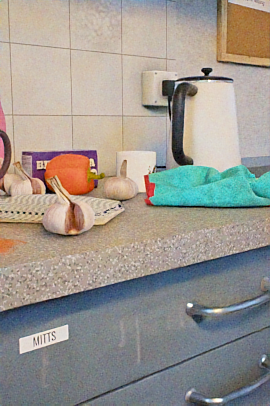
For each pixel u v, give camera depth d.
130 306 0.627
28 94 1.146
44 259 0.499
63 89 1.202
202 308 0.683
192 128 1.034
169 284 0.666
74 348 0.580
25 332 0.538
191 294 0.695
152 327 0.655
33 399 0.553
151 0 1.342
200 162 1.031
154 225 0.666
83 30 1.220
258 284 0.789
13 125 1.131
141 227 0.653
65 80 1.203
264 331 0.812
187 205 0.811
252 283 0.779
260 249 0.783
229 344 0.759
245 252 0.761
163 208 0.803
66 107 1.212
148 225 0.666
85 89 1.240
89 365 0.596
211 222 0.683
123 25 1.293
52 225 0.583
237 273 0.754
